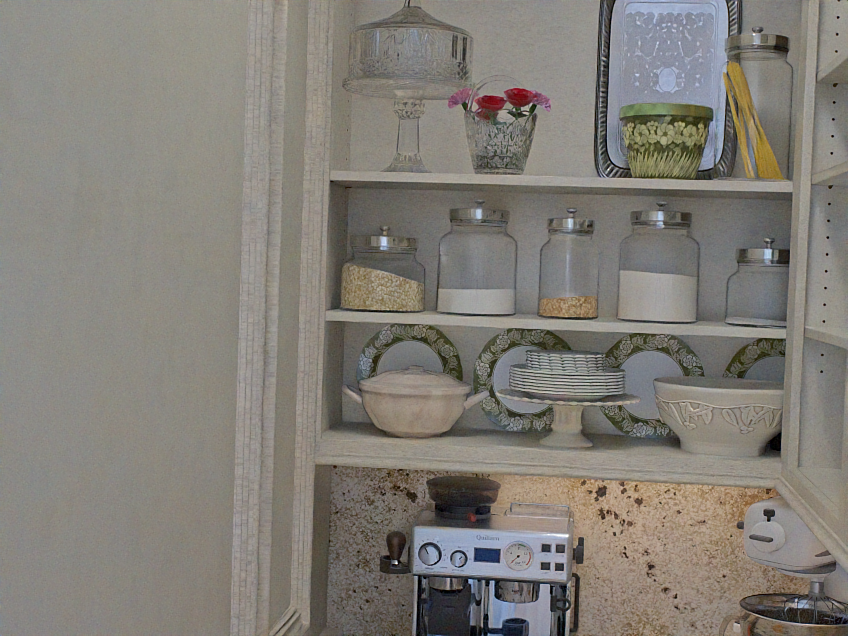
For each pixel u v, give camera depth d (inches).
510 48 115.57
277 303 91.12
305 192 103.00
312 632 113.45
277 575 99.29
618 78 114.12
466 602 108.53
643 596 115.59
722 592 114.75
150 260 67.68
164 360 70.57
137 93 64.78
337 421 116.66
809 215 99.36
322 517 115.87
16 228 51.71
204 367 78.06
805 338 99.72
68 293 57.15
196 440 77.02
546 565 102.91
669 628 115.42
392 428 108.12
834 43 98.68
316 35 102.89
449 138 116.51
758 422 102.57
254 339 86.94
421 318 106.08
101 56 59.88
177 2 70.38
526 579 103.38
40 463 54.90
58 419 56.60
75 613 59.40
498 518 108.13
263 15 86.05
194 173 74.59
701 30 113.26
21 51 51.53
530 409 116.02
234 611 86.35
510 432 114.68
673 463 103.18
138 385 66.60
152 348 68.54
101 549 62.33
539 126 115.51
